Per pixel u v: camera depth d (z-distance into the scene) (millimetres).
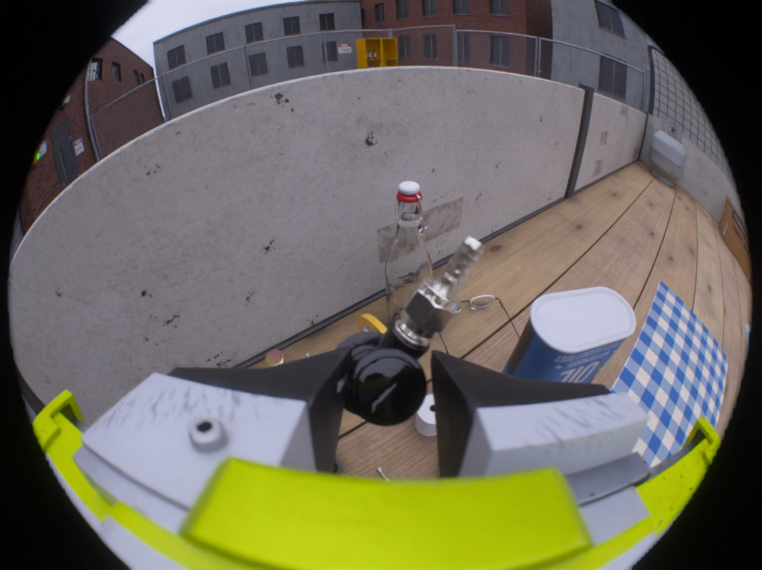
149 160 221
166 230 279
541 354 176
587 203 841
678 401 327
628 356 426
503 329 504
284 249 401
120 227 236
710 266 592
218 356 435
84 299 236
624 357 427
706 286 524
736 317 397
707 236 747
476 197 578
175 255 304
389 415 86
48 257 171
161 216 266
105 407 323
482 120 454
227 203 312
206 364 428
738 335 346
